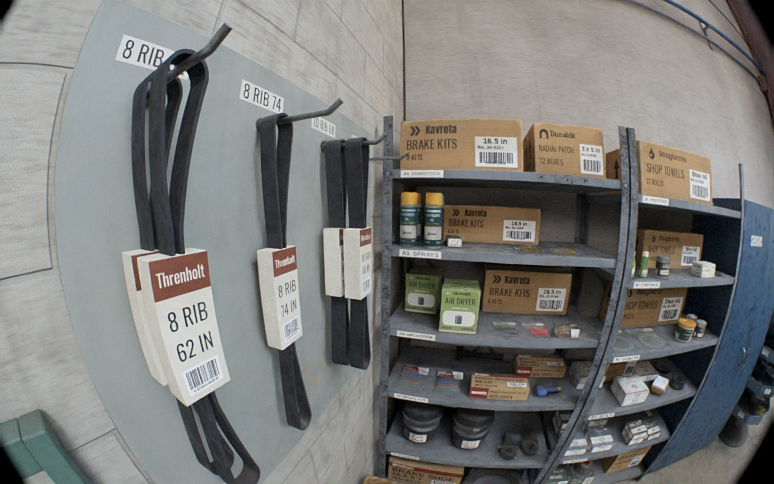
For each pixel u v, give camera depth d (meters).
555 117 1.098
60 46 0.069
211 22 0.261
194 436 0.211
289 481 0.462
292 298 0.419
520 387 0.907
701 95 0.641
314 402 0.579
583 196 1.076
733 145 0.550
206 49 0.150
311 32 0.507
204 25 0.252
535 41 1.060
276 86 0.413
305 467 0.539
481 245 1.036
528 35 1.066
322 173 0.597
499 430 1.156
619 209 1.028
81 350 0.128
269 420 0.413
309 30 0.498
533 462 0.863
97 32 0.102
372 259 1.003
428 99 1.301
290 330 0.411
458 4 1.160
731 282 0.433
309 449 0.569
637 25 0.761
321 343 0.620
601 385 0.905
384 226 0.963
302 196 0.529
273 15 0.379
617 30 0.841
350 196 0.568
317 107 0.550
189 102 0.191
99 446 0.109
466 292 0.928
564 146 0.792
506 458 0.924
